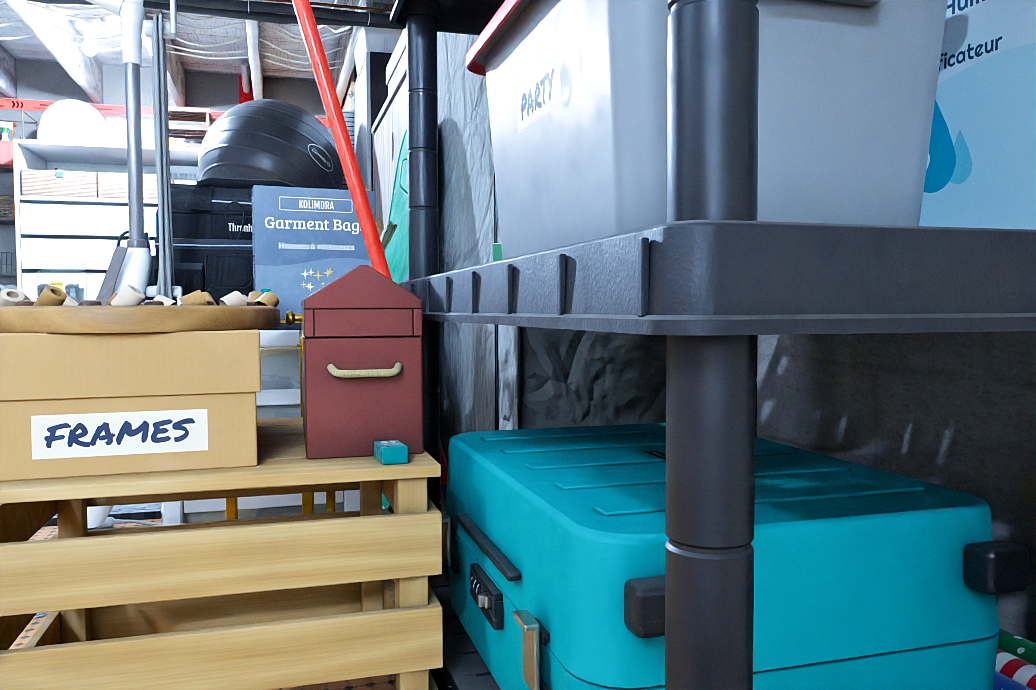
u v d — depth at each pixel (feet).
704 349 1.283
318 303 2.770
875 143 1.754
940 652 2.112
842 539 2.032
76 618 3.551
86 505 3.617
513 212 2.378
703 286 1.212
